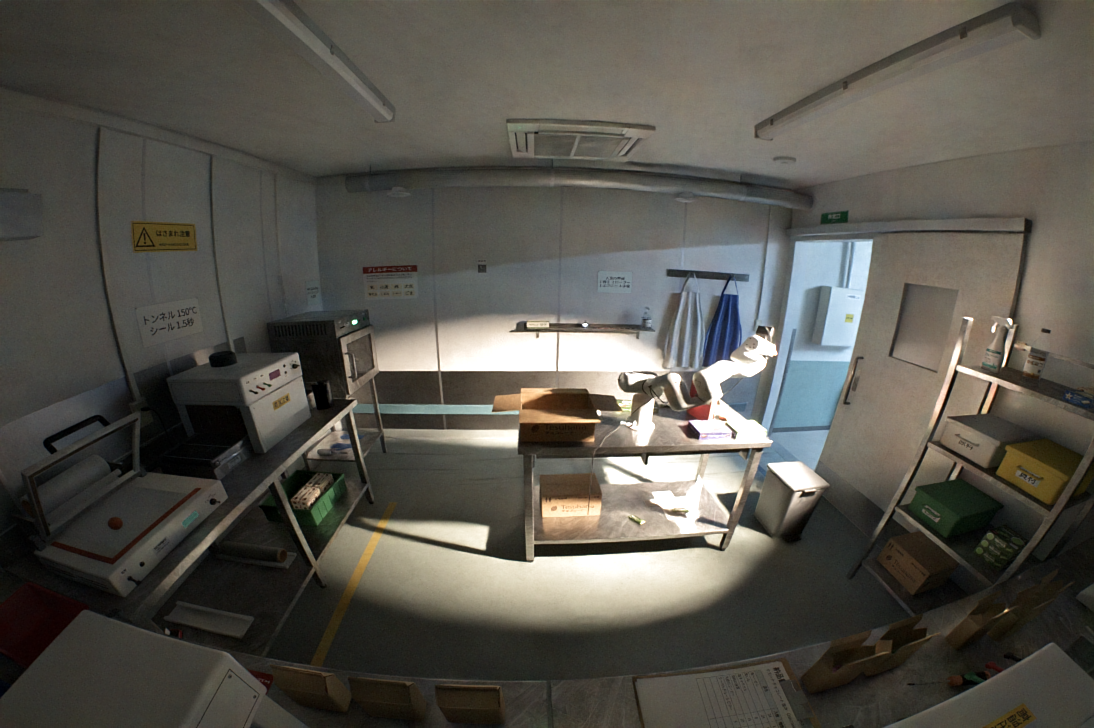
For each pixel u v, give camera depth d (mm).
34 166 603
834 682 520
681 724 505
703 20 727
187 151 1276
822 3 544
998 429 1126
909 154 1433
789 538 2031
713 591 1705
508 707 552
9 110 429
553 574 1854
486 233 2770
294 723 376
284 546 1657
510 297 2967
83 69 497
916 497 1395
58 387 858
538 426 1664
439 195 2635
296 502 1832
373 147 1943
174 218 1324
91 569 594
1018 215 1075
